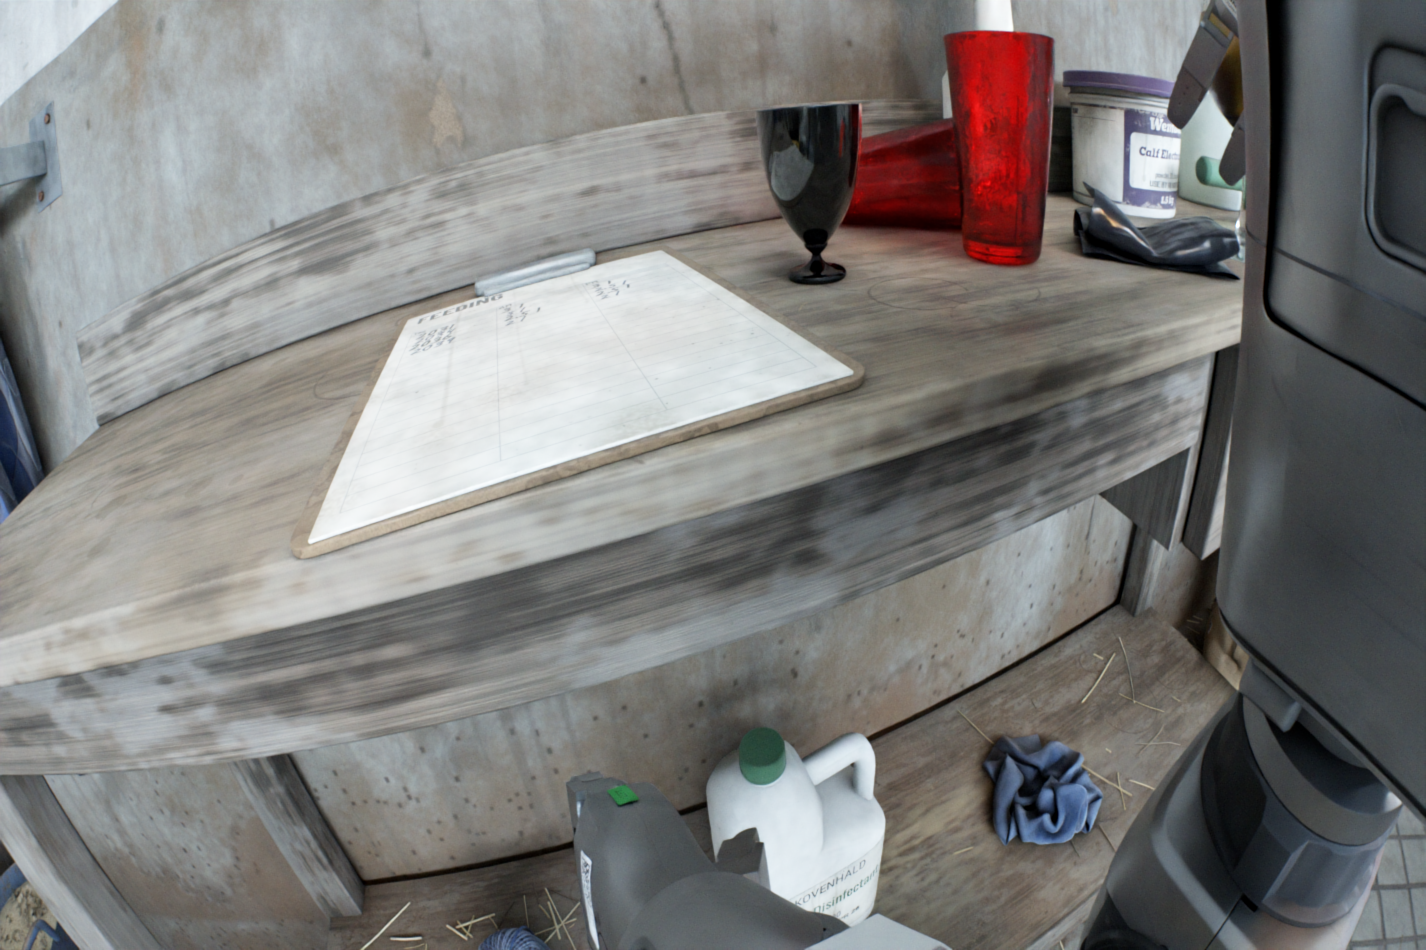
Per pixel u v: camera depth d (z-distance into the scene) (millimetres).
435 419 244
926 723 881
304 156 444
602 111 513
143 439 334
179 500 229
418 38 444
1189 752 177
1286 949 99
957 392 226
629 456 204
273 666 205
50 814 208
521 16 464
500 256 510
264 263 443
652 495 204
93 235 376
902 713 898
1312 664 91
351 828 692
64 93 312
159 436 330
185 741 202
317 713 218
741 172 545
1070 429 283
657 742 773
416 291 497
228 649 197
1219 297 288
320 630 207
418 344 353
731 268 415
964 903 636
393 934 657
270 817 583
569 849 779
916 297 317
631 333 301
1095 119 516
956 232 456
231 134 411
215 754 209
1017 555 859
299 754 633
